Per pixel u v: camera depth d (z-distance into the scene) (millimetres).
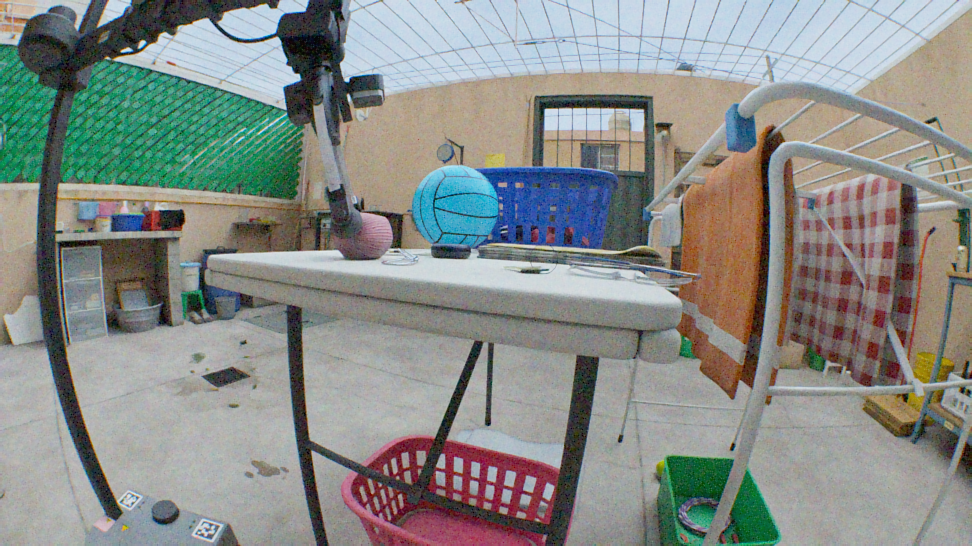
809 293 460
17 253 793
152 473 632
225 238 2926
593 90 2667
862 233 310
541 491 742
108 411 797
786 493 735
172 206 2286
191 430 935
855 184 316
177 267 2086
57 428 508
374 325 2858
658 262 476
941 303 809
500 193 1251
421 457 1101
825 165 1982
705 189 511
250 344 2005
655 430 1302
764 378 245
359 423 1279
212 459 825
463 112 3093
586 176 863
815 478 751
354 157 3576
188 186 2434
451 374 1913
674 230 795
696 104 2373
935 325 850
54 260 271
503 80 2931
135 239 1948
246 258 344
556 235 918
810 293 457
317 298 284
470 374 542
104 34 195
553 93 2789
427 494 399
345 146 3615
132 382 1093
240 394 1318
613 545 697
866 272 292
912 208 205
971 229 526
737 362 327
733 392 324
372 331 2668
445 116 3159
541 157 2991
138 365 1281
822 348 396
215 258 351
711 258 469
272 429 1108
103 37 195
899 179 182
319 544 487
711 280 470
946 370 613
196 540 386
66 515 255
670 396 1641
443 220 756
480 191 768
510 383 1830
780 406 1365
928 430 636
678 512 785
